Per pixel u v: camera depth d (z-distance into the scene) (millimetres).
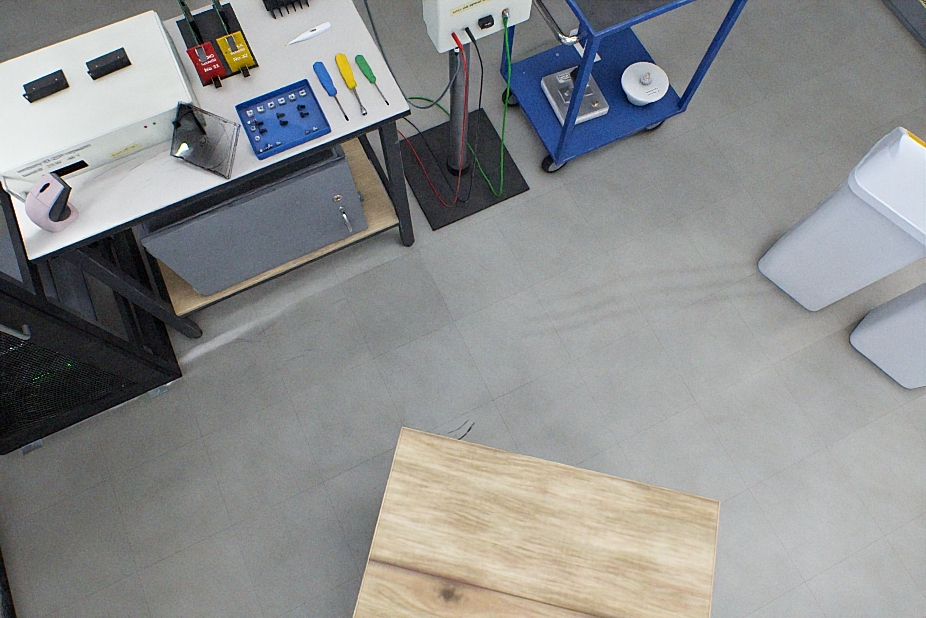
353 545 1855
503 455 1110
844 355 2051
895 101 2374
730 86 2393
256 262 1819
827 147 2307
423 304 2100
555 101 2129
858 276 1814
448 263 2149
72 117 1291
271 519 1877
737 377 2025
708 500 1087
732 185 2254
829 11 2513
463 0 1324
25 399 1639
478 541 1064
